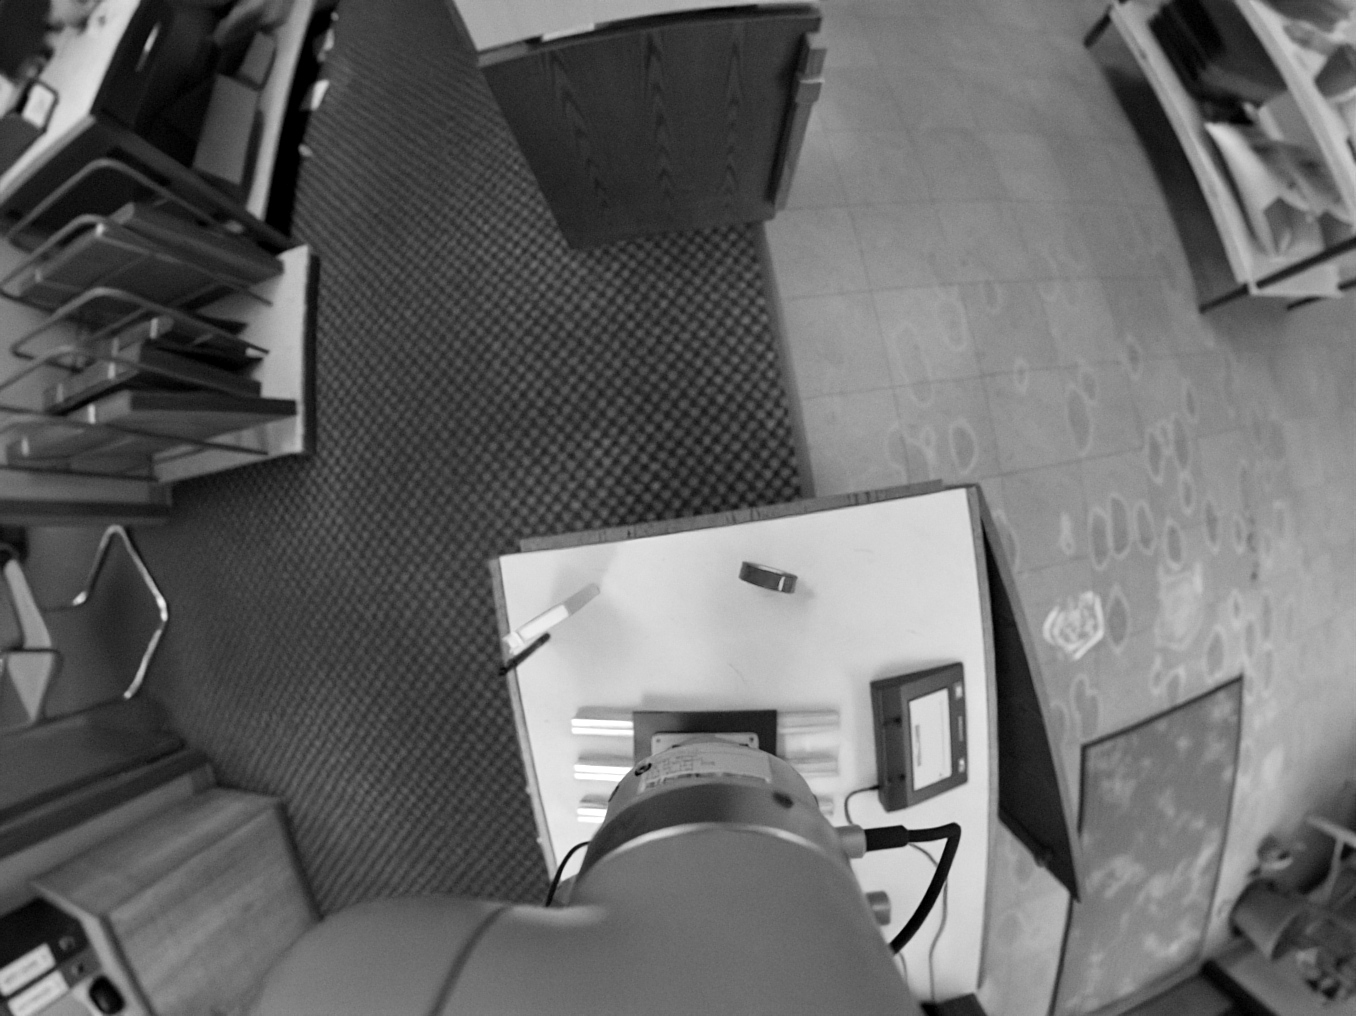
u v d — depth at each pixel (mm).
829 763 560
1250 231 1079
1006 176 1403
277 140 1374
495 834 1322
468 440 1423
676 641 603
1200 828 1153
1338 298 1275
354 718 1375
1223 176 1100
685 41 751
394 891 1317
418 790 1345
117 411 787
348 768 1362
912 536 597
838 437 1366
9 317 845
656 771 149
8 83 518
